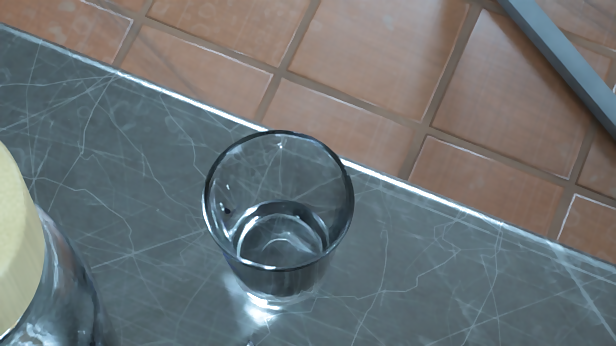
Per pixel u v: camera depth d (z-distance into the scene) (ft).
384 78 5.248
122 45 5.306
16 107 1.934
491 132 5.167
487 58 5.277
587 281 1.840
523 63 5.270
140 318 1.824
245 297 1.834
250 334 1.816
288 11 5.352
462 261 1.851
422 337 1.814
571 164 5.120
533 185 5.093
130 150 1.910
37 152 1.909
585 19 5.339
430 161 5.126
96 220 1.874
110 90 1.942
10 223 1.049
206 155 1.907
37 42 1.971
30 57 1.961
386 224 1.870
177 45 5.301
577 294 1.834
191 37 5.319
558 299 1.832
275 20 5.338
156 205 1.881
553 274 1.844
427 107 5.208
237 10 5.353
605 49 5.296
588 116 5.190
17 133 1.920
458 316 1.824
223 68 5.265
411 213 1.876
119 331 1.818
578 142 5.152
